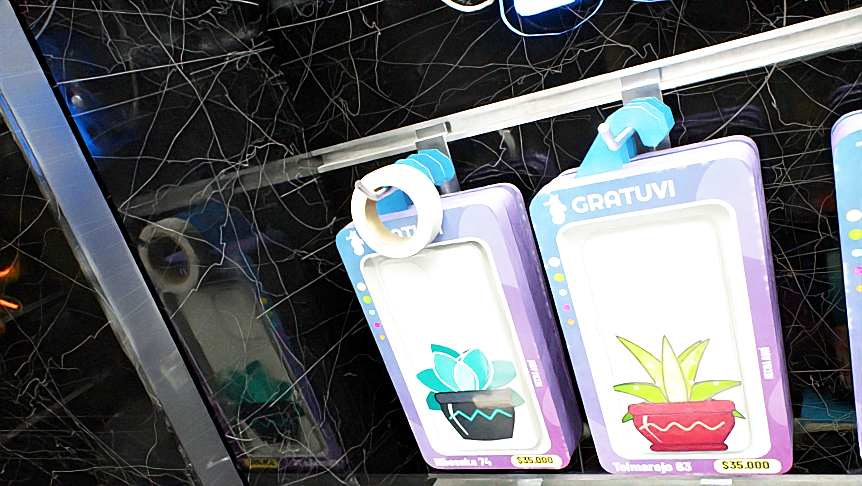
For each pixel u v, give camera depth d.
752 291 0.383
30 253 0.370
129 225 0.382
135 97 0.392
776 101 0.394
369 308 0.496
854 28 0.374
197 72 0.433
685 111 0.414
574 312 0.430
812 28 0.381
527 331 0.458
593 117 0.436
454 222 0.437
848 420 0.462
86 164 0.365
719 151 0.365
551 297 0.504
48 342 0.400
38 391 0.426
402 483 0.593
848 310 0.376
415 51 0.459
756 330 0.393
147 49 0.402
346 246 0.476
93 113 0.369
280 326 0.479
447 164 0.470
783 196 0.415
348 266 0.484
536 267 0.477
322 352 0.516
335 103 0.498
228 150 0.451
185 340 0.408
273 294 0.476
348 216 0.537
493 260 0.440
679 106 0.414
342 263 0.545
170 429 0.397
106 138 0.374
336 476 0.518
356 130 0.501
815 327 0.443
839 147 0.338
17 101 0.336
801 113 0.392
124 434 0.413
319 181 0.529
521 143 0.460
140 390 0.388
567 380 0.510
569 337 0.440
